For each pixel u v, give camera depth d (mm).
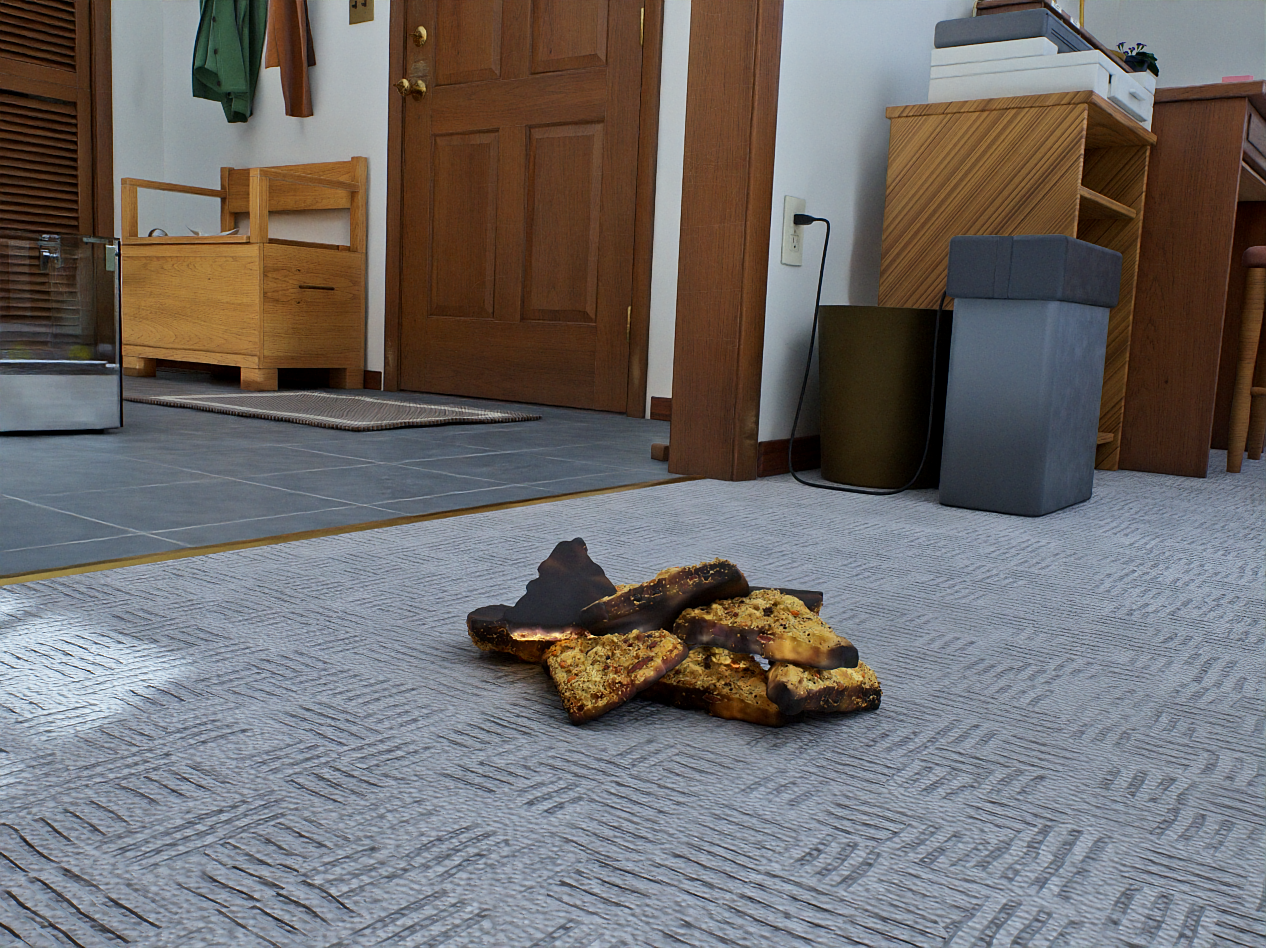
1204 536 1513
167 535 1212
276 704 711
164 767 606
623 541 1295
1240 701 806
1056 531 1499
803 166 1925
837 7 1958
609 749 661
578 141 3080
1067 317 1603
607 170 3026
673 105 2884
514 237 3245
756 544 1313
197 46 3793
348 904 475
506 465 1918
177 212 4255
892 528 1465
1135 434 2266
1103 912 497
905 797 611
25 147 3895
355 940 448
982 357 1627
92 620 878
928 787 626
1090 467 1796
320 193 3679
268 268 3321
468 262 3365
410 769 619
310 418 2482
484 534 1299
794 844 549
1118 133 2067
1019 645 928
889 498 1734
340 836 536
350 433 2309
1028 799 616
